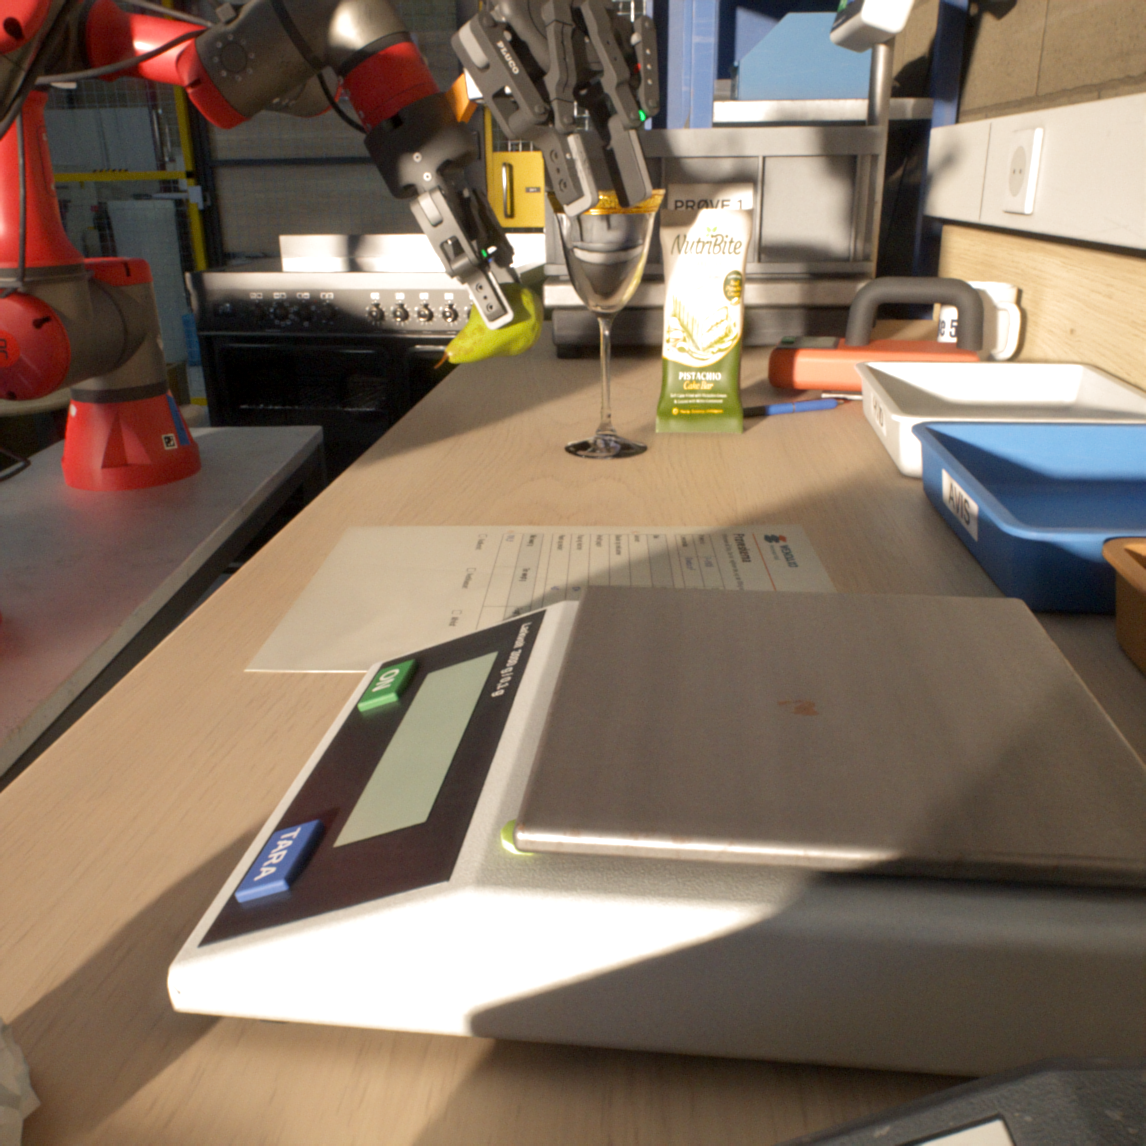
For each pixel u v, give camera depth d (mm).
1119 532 497
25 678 602
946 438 715
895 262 1973
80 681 616
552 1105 253
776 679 323
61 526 869
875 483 756
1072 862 237
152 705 450
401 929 250
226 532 877
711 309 861
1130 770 271
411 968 253
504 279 826
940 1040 242
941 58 1504
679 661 336
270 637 515
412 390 2705
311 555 627
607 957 245
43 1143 244
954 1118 140
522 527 668
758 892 244
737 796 263
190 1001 266
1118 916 234
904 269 1898
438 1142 244
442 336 2598
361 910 257
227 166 4730
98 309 877
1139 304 894
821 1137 147
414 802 298
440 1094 257
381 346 2658
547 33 534
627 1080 260
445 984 254
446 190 738
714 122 1566
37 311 800
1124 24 995
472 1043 272
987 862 238
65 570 770
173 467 989
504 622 418
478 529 665
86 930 315
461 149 743
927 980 236
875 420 874
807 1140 148
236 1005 265
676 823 252
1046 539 499
